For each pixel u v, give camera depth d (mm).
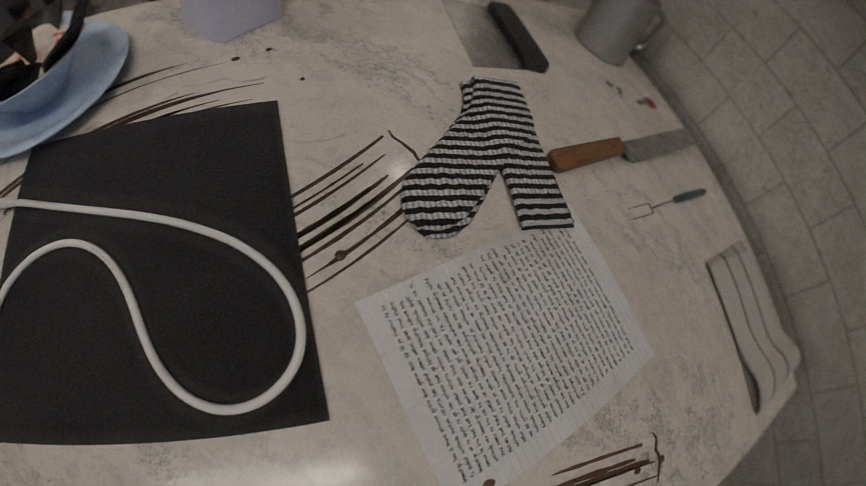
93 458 178
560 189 299
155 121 294
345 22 384
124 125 291
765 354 220
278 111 307
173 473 182
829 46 139
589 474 192
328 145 297
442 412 211
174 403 199
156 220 246
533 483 191
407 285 247
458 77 354
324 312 236
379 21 391
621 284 261
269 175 276
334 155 293
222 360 214
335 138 301
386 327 233
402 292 245
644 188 315
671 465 191
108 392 196
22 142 266
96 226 246
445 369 223
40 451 173
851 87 126
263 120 301
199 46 349
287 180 275
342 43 364
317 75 336
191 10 340
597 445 202
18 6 1035
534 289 253
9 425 174
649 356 232
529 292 251
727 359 233
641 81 420
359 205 273
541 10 469
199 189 266
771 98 244
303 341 218
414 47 372
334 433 202
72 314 215
